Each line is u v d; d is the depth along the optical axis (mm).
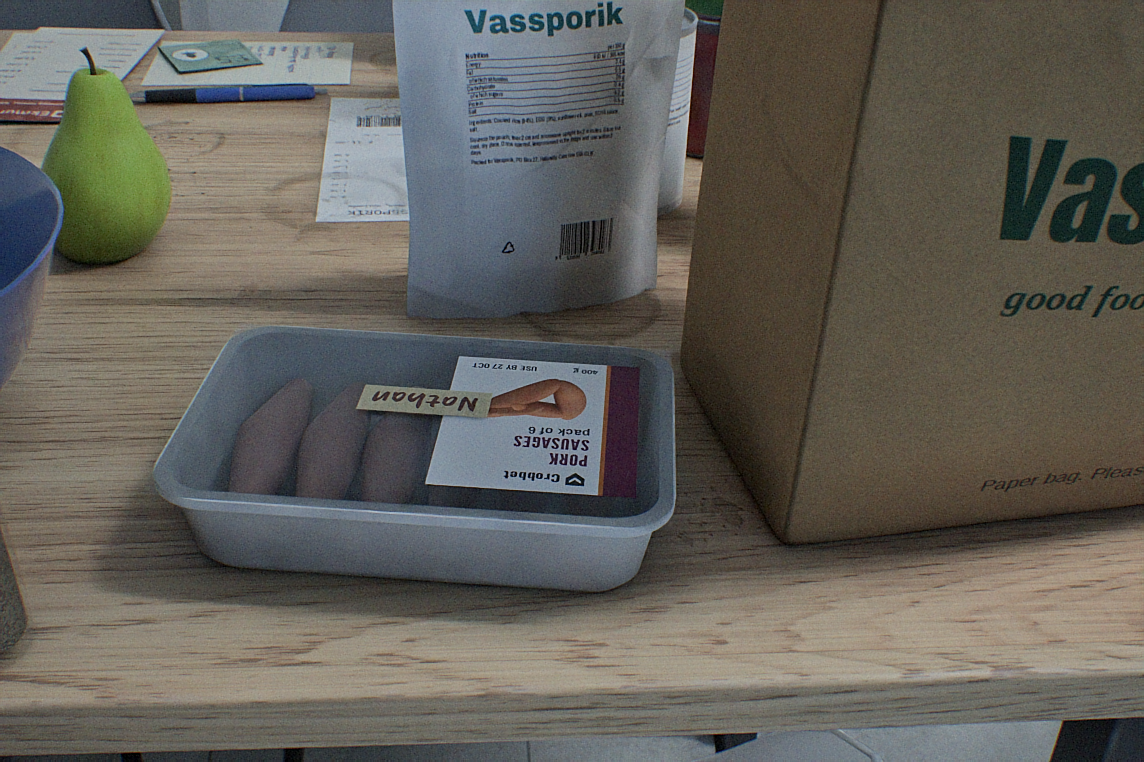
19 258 570
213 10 2492
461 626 456
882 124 410
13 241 575
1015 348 451
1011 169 412
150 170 669
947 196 418
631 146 629
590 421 496
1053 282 436
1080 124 405
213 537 464
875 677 443
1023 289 437
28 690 421
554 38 590
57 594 462
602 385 519
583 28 593
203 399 499
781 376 483
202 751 1362
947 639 460
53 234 506
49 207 542
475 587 475
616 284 667
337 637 449
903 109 408
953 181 416
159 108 891
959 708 452
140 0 1223
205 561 481
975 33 393
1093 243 428
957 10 390
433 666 439
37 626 447
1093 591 486
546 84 597
